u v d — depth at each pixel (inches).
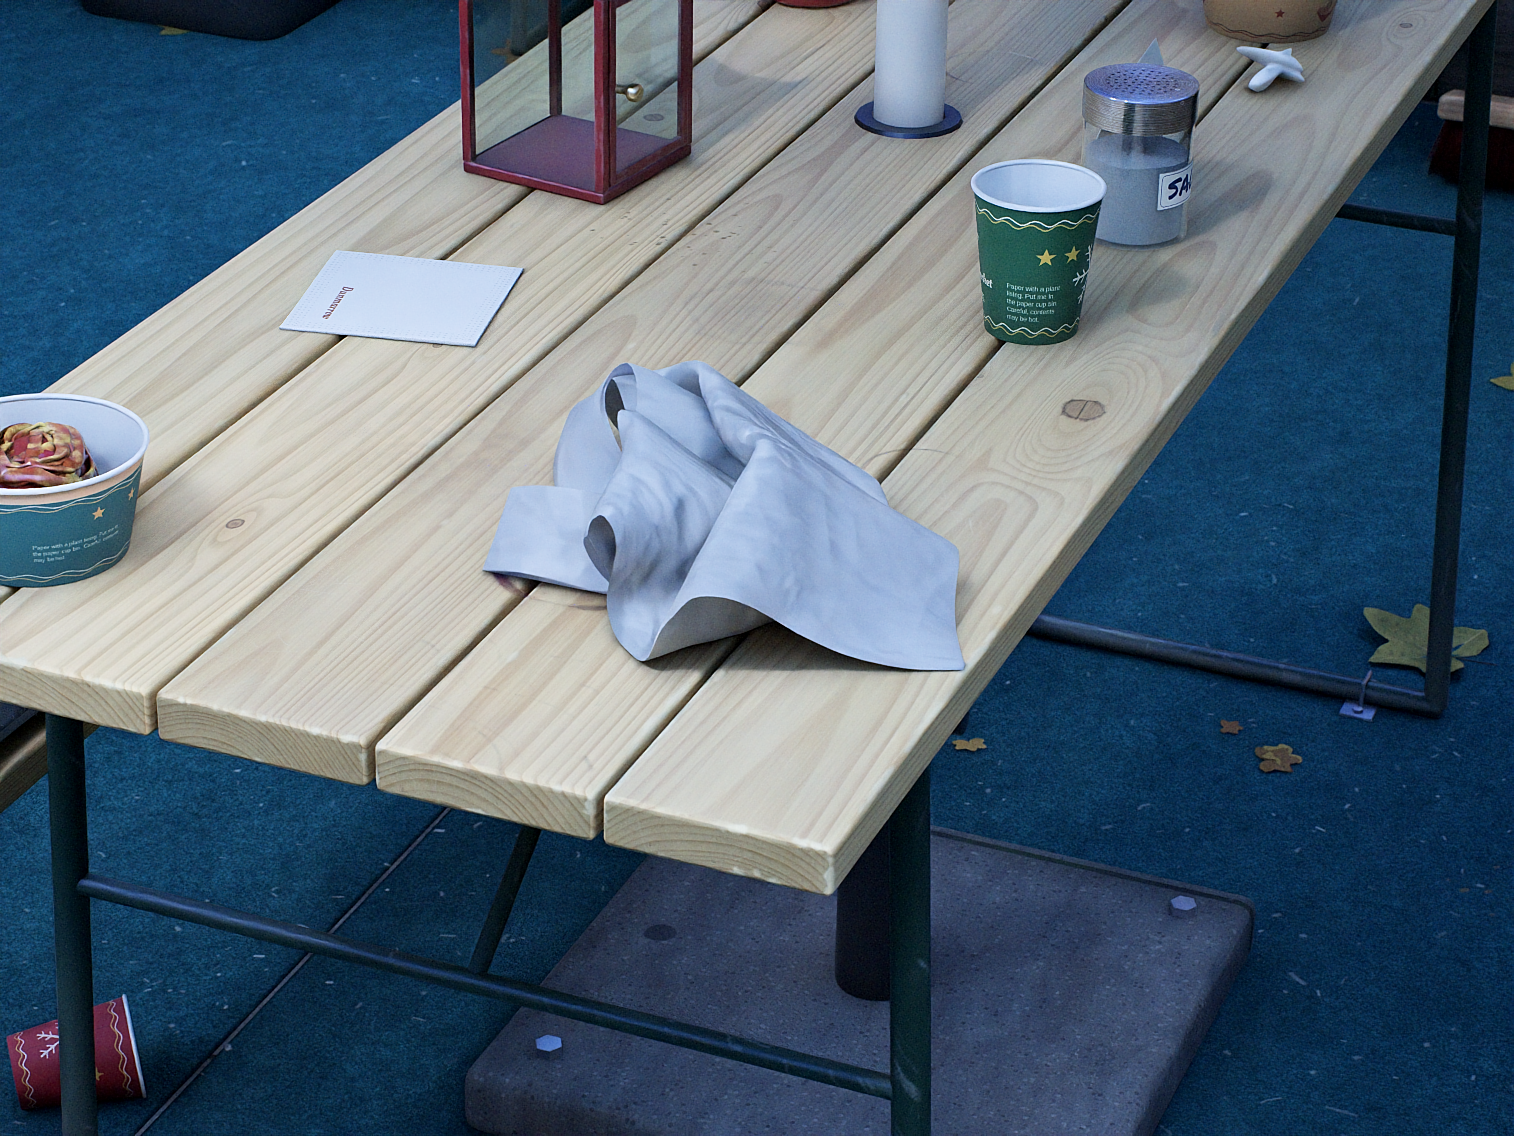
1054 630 134.58
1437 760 127.62
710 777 67.49
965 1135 104.19
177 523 76.38
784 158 95.64
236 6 191.36
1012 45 103.79
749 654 71.70
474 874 120.02
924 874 75.34
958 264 89.50
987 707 130.42
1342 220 172.19
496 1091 106.35
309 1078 109.76
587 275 88.52
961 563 75.31
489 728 69.00
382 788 68.80
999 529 76.72
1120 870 116.89
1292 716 130.21
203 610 73.00
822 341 85.25
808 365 84.03
